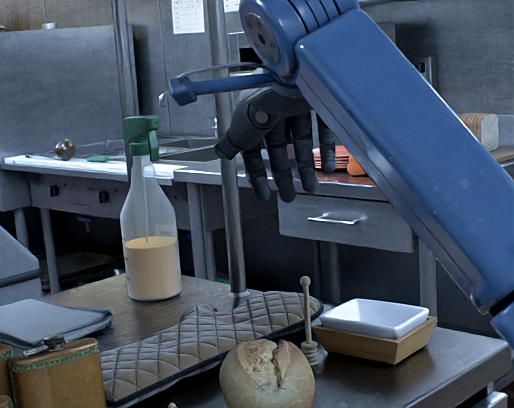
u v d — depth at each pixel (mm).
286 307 1140
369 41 685
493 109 2860
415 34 3022
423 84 674
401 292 3278
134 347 1024
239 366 857
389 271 3301
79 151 3656
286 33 688
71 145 3326
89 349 880
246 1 708
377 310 1099
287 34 689
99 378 892
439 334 1105
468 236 628
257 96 822
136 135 1328
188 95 737
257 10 698
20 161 3520
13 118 3647
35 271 2730
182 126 4000
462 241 631
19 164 3516
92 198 3391
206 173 2688
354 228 2328
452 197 637
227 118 1295
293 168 2627
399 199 680
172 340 1048
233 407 843
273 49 713
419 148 651
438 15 2941
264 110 832
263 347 881
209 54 3784
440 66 2974
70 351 866
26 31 3656
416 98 667
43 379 854
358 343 1029
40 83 3729
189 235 3157
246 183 2569
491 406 1043
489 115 2559
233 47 2885
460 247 634
